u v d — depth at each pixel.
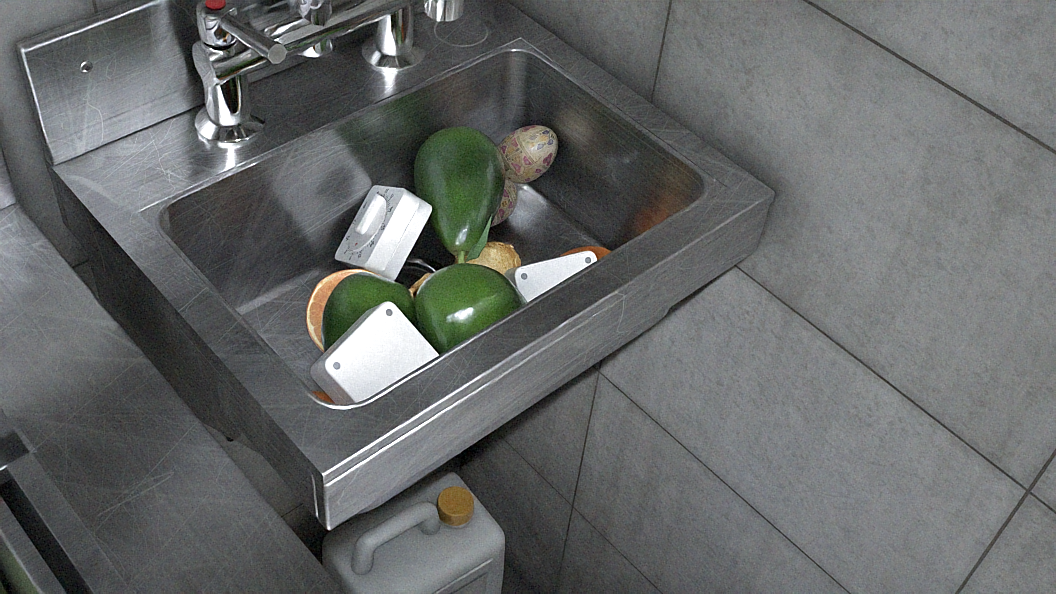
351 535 1.365
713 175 0.874
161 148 0.845
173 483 0.668
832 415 0.961
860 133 0.805
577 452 1.319
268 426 0.706
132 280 0.793
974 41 0.705
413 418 0.701
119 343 0.734
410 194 0.893
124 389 0.710
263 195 0.868
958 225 0.777
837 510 1.013
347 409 0.703
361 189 0.938
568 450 1.333
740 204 0.854
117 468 0.671
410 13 0.906
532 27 0.985
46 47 0.761
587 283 0.788
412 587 1.328
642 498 1.256
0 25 0.744
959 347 0.825
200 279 0.764
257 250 0.896
